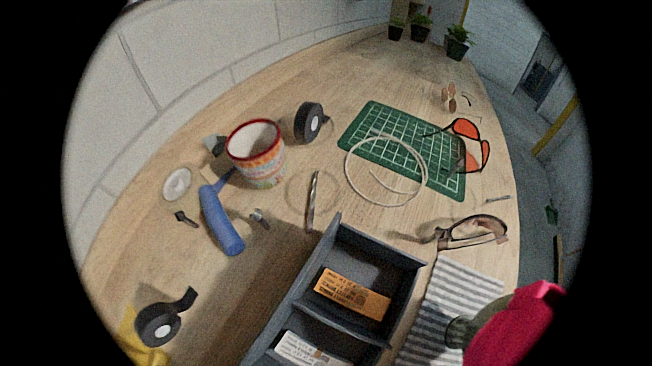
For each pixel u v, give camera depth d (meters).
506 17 1.657
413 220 0.281
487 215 0.228
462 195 0.303
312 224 0.274
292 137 0.390
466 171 0.339
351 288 0.206
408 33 1.213
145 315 0.115
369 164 0.347
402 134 0.395
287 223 0.282
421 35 0.960
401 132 0.399
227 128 0.417
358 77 0.563
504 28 1.906
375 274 0.229
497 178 0.329
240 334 0.181
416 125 0.416
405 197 0.306
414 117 0.435
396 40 0.947
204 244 0.255
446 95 0.475
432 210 0.290
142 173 0.247
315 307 0.182
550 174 1.319
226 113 0.402
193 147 0.353
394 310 0.186
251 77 0.417
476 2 1.890
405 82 0.561
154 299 0.184
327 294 0.202
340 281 0.211
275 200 0.304
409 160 0.351
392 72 0.607
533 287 0.068
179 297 0.197
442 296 0.204
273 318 0.125
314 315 0.150
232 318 0.193
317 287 0.207
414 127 0.411
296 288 0.141
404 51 0.814
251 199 0.305
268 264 0.244
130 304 0.161
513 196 0.298
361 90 0.509
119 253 0.211
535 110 2.661
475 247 0.245
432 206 0.295
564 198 0.959
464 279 0.214
